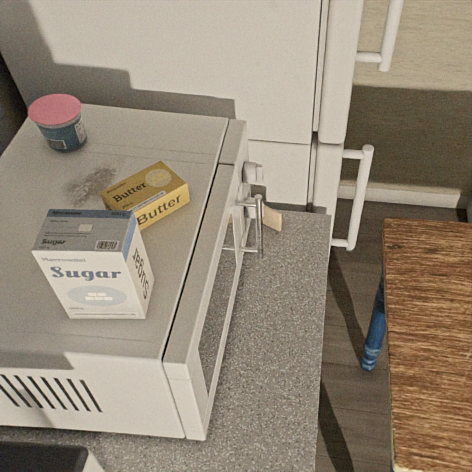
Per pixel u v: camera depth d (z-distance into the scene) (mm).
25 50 963
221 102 995
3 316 689
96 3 879
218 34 892
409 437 1013
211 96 987
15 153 875
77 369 686
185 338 673
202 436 830
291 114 998
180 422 804
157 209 776
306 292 1033
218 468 833
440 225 1340
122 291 638
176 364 652
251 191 1169
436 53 1850
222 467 834
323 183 1126
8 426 874
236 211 921
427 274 1245
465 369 1100
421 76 1920
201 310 707
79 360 665
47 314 691
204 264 745
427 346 1129
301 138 1039
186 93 989
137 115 943
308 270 1066
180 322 687
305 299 1023
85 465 524
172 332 678
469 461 992
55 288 634
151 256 750
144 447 852
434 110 2022
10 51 968
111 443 856
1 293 710
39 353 661
